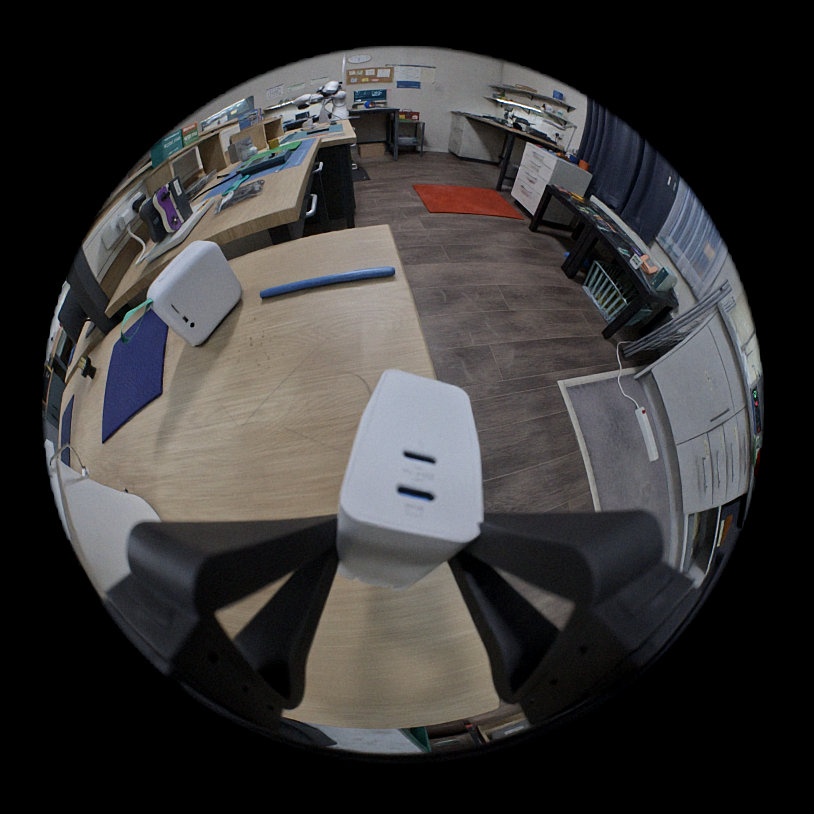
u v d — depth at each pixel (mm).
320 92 570
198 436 174
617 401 1028
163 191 130
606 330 1133
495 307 1177
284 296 227
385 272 230
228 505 158
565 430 964
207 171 385
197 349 204
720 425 434
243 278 239
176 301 147
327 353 205
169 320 150
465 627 134
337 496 166
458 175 1872
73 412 159
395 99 1344
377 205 1519
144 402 177
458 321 1131
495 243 1392
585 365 1089
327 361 202
